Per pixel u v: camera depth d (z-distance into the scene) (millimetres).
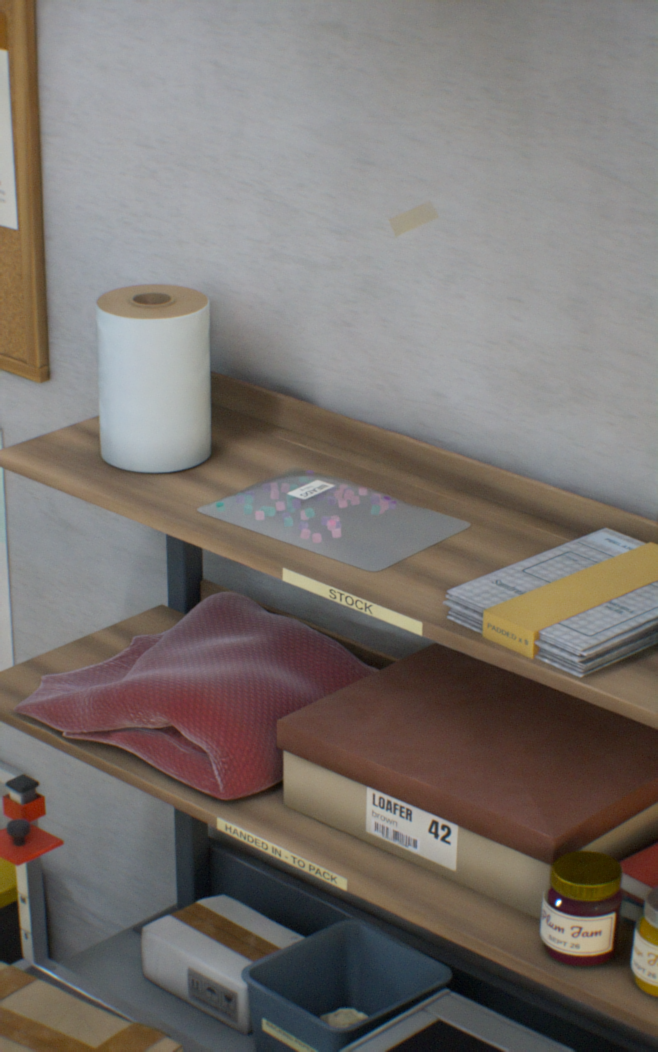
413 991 2869
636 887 2326
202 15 2620
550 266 2434
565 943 2255
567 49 2314
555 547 2447
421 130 2478
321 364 2706
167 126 2724
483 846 2356
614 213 2355
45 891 3499
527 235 2439
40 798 2844
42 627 3250
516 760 2410
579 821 2308
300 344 2716
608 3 2261
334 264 2634
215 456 2644
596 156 2342
